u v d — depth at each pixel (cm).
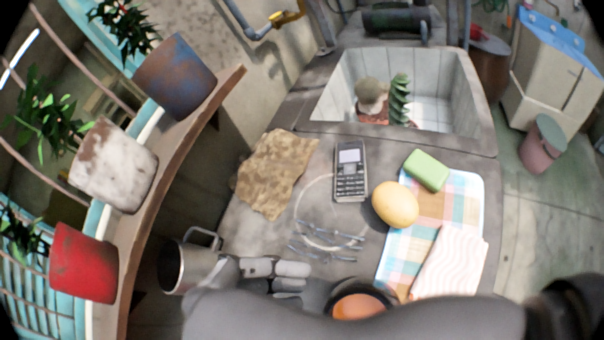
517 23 34.6
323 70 56.6
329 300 20.8
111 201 15.1
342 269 27.6
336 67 55.2
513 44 50.0
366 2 96.9
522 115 65.8
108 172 13.6
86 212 165.8
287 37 51.0
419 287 20.3
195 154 35.6
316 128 44.3
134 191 17.1
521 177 68.6
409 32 56.6
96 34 14.8
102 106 188.6
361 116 60.8
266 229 36.6
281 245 33.7
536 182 60.2
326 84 51.7
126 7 13.0
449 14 32.4
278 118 52.2
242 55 39.3
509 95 75.0
